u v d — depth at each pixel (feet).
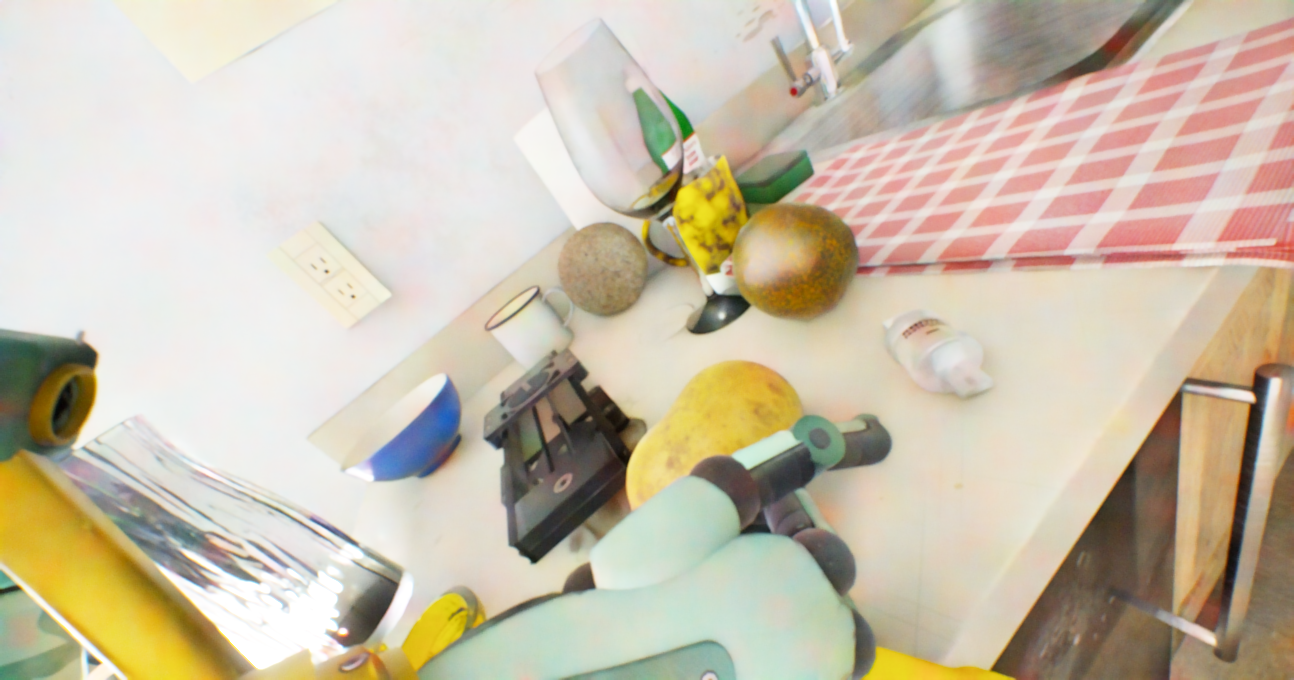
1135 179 0.720
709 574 0.263
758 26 2.404
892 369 0.735
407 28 1.717
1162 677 1.535
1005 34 2.275
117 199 1.465
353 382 1.889
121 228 1.484
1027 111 1.080
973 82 2.504
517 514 0.839
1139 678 1.351
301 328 1.766
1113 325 0.577
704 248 1.411
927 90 2.530
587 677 0.217
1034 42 2.210
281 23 1.551
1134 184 0.713
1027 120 1.052
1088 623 0.960
